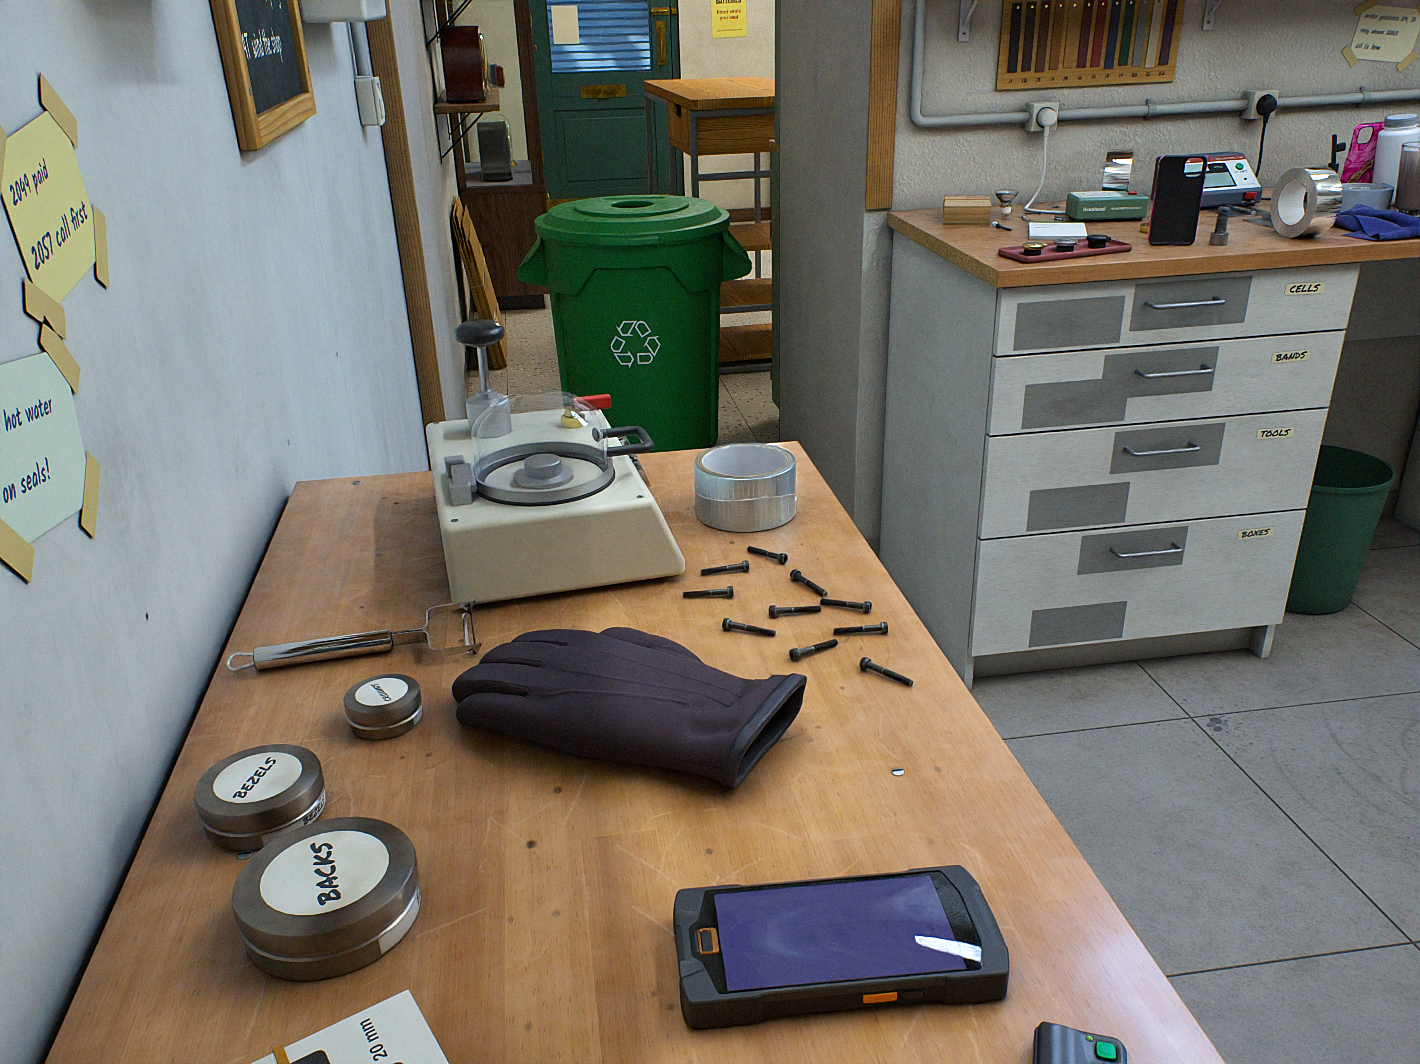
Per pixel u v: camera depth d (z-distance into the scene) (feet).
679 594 2.990
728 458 3.509
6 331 1.887
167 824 2.201
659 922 1.932
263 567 3.194
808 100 9.599
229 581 3.014
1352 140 7.882
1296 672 7.954
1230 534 7.563
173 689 2.510
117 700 2.195
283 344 3.945
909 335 8.247
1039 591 7.504
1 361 1.858
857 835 2.118
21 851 1.774
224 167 3.393
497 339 3.275
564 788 2.265
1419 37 8.504
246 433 3.332
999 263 6.659
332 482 3.752
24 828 1.789
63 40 2.265
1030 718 7.516
